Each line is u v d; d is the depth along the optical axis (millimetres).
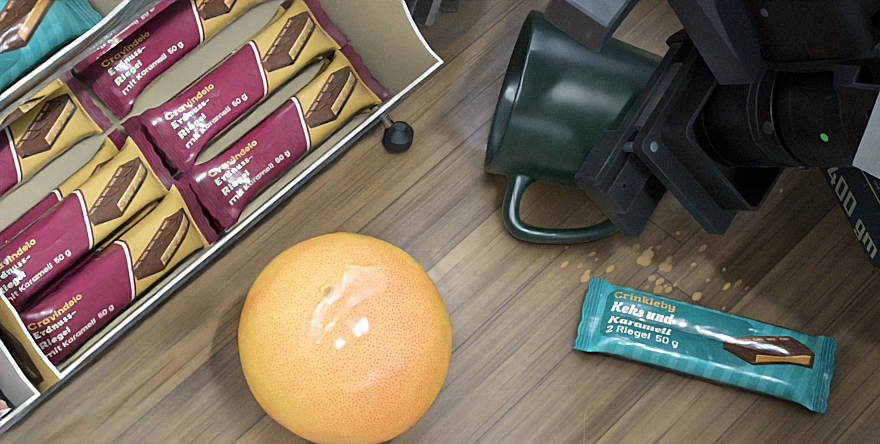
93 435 1007
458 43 1151
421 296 948
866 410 1027
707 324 1031
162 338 1039
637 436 1015
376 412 943
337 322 931
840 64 886
